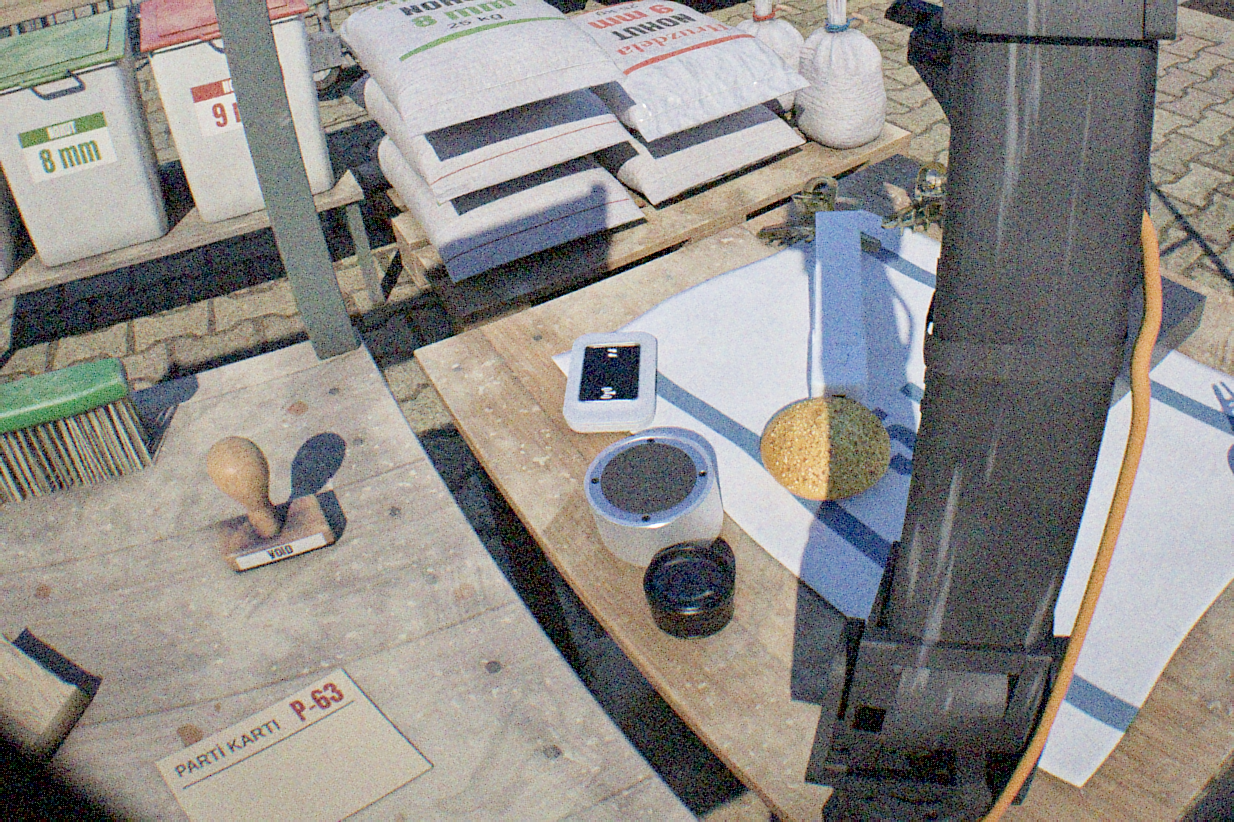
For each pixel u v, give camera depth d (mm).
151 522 363
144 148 1562
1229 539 341
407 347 1731
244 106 466
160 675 265
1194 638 290
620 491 408
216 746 233
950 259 210
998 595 202
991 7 200
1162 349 489
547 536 424
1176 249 1787
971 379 207
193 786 208
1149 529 367
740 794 551
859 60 2113
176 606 309
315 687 277
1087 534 376
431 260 1807
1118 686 276
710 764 588
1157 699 263
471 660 304
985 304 205
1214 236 1803
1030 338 201
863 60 2120
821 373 503
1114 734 250
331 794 222
